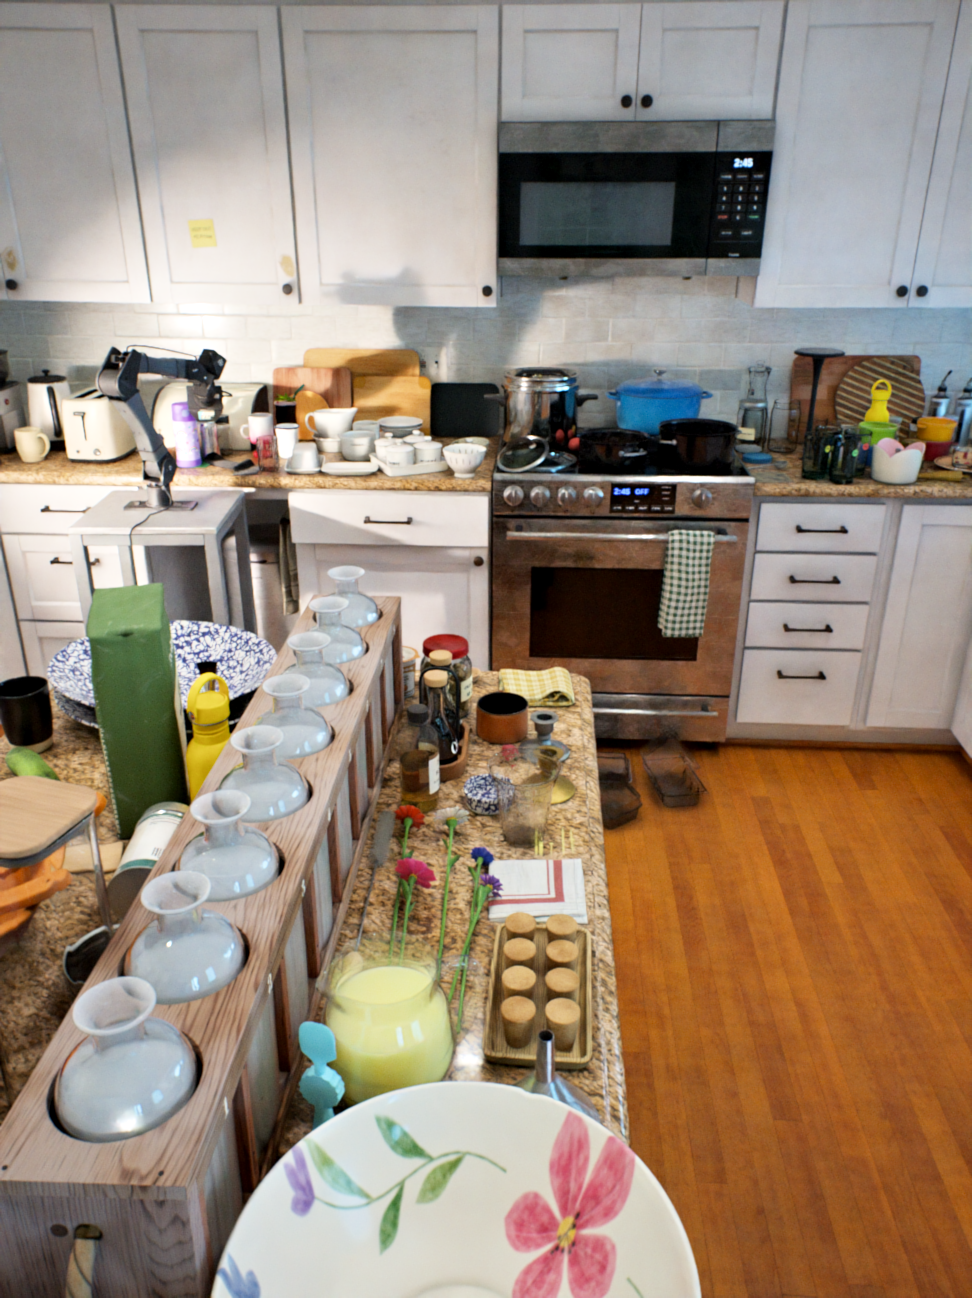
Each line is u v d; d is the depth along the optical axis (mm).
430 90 2954
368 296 3181
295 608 3396
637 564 3122
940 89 2881
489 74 2924
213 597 2815
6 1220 703
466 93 2952
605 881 1316
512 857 1340
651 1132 2058
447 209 3075
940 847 2944
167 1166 694
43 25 2945
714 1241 1852
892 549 3115
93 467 3202
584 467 3129
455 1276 814
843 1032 2302
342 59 2937
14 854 826
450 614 3268
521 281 3436
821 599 3170
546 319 3481
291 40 2920
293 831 1049
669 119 2944
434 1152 848
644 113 2941
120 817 1361
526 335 3505
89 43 2960
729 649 3217
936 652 3227
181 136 3040
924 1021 2335
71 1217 699
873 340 3451
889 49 2856
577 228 3015
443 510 3077
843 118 2926
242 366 3602
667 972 2470
